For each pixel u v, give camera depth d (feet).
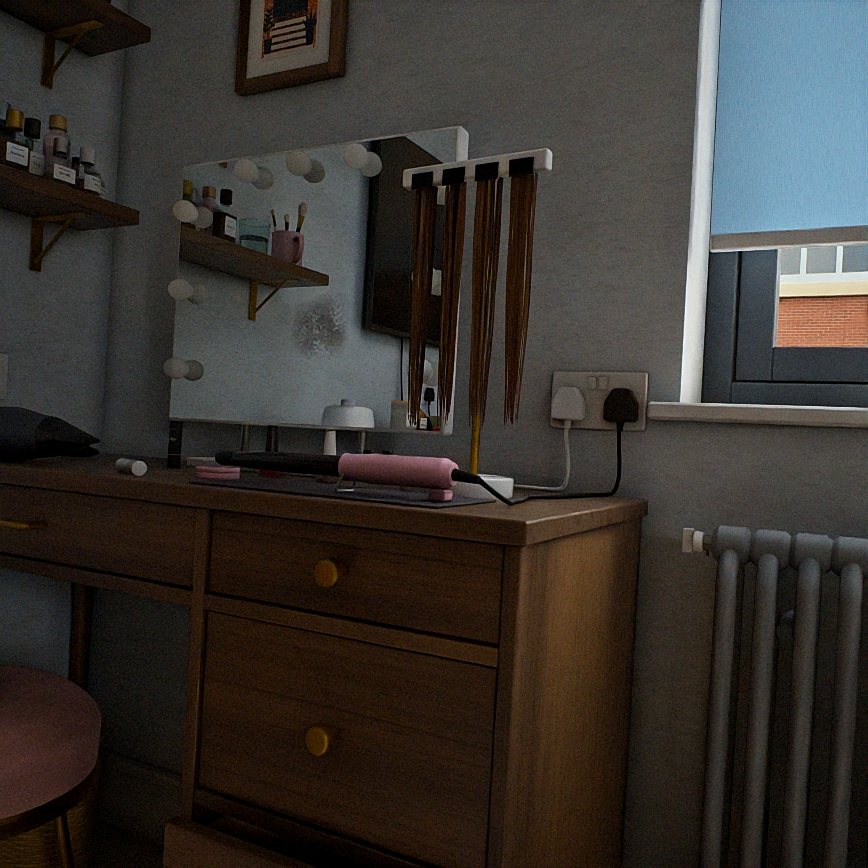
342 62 4.779
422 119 4.546
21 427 3.859
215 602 3.075
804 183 3.744
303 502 2.847
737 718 3.675
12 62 4.971
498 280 4.298
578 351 4.080
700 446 3.788
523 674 2.566
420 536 2.688
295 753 2.900
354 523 2.745
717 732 3.251
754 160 3.850
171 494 3.145
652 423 3.896
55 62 5.230
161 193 5.486
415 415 3.664
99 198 4.924
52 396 5.334
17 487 3.671
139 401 5.522
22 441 3.851
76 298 5.460
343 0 4.758
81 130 5.428
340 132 4.806
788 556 3.243
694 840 3.745
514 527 2.473
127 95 5.674
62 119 4.954
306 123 4.927
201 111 5.337
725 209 3.906
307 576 2.898
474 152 4.387
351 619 2.814
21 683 3.728
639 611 3.898
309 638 2.886
